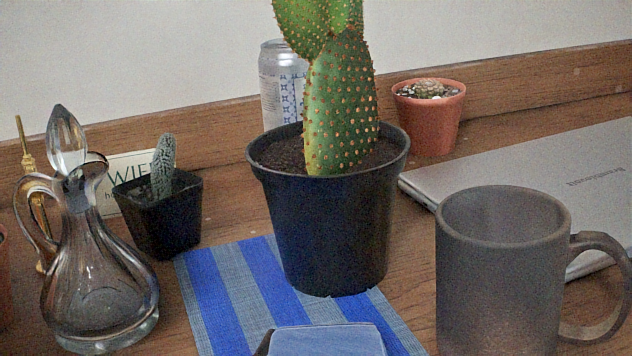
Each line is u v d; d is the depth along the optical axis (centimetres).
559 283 40.3
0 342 49.4
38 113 70.3
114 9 68.8
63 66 69.3
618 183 62.0
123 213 59.2
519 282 38.8
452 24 81.0
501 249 38.0
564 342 43.0
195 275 56.2
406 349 45.7
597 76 88.2
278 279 54.8
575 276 50.9
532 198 43.9
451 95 73.3
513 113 85.8
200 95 75.1
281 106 63.9
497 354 41.1
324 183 46.1
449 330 42.7
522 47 85.1
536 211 43.9
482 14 81.7
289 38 42.8
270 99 64.2
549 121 82.4
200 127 74.6
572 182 62.9
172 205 57.0
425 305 50.3
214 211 67.0
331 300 51.6
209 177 74.5
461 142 78.2
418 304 50.5
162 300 53.4
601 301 48.7
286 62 62.2
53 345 48.8
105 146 72.1
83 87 70.8
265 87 64.1
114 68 71.1
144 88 72.9
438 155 75.0
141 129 72.6
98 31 69.1
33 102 69.7
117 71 71.3
